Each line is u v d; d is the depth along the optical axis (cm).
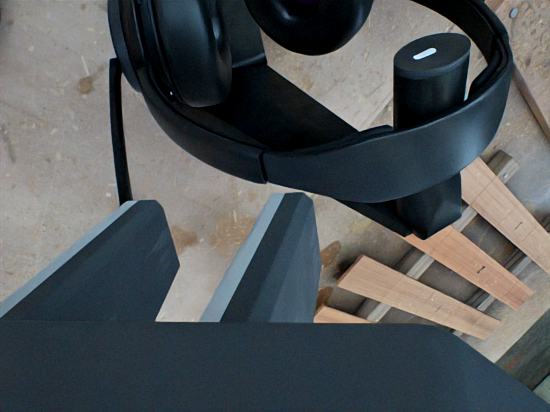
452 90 15.0
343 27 24.9
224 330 5.0
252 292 7.6
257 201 46.4
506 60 17.2
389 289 63.6
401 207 18.2
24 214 35.5
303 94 30.0
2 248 36.2
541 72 53.9
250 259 8.5
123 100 34.3
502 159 61.7
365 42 42.0
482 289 83.9
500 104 16.8
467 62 14.9
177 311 49.6
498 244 78.3
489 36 19.4
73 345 5.2
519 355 426.1
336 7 24.3
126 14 21.5
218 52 22.9
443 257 66.0
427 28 44.6
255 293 7.5
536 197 75.3
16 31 28.8
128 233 10.6
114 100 20.4
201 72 22.0
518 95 57.6
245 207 46.1
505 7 45.3
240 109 30.0
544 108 58.4
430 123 15.0
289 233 9.4
